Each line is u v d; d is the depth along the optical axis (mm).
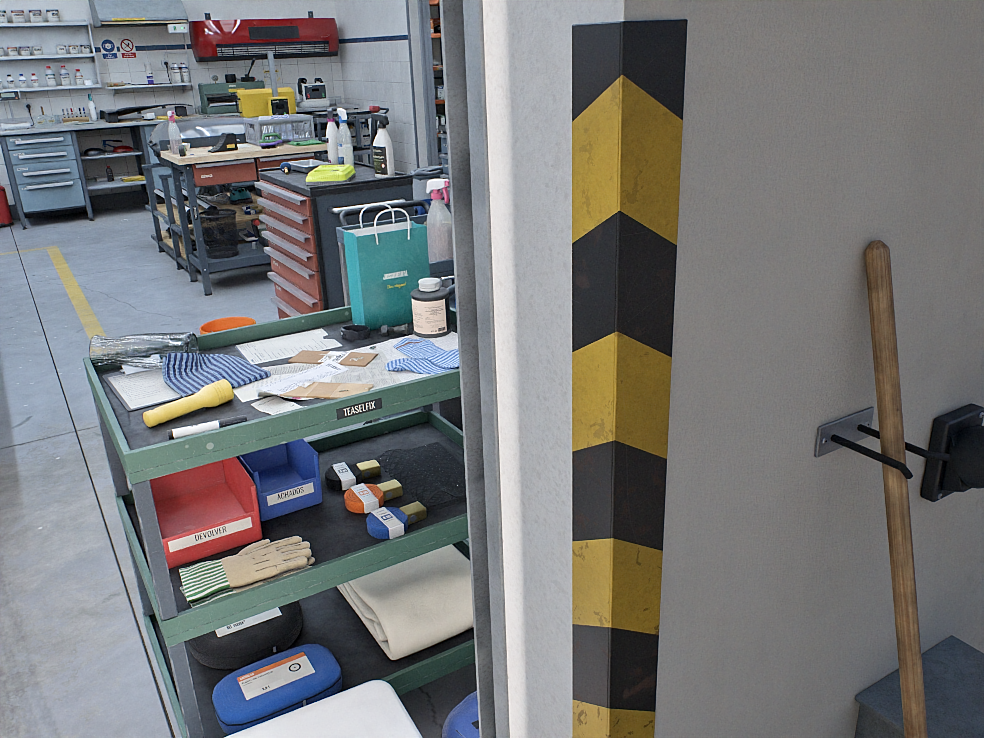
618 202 644
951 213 889
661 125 642
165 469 1371
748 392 800
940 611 1167
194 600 1535
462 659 1857
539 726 987
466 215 888
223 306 5238
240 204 6634
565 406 782
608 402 714
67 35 8164
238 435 1420
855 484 951
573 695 888
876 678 1126
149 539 1394
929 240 882
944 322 947
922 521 1061
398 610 1881
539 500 865
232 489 1925
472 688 2052
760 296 768
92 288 5767
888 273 814
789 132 723
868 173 796
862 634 1067
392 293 1975
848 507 958
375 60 8826
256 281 5781
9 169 7681
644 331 698
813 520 927
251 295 5452
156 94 8736
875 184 807
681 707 901
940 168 854
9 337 4808
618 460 729
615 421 713
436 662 1819
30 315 5209
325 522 1801
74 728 1978
